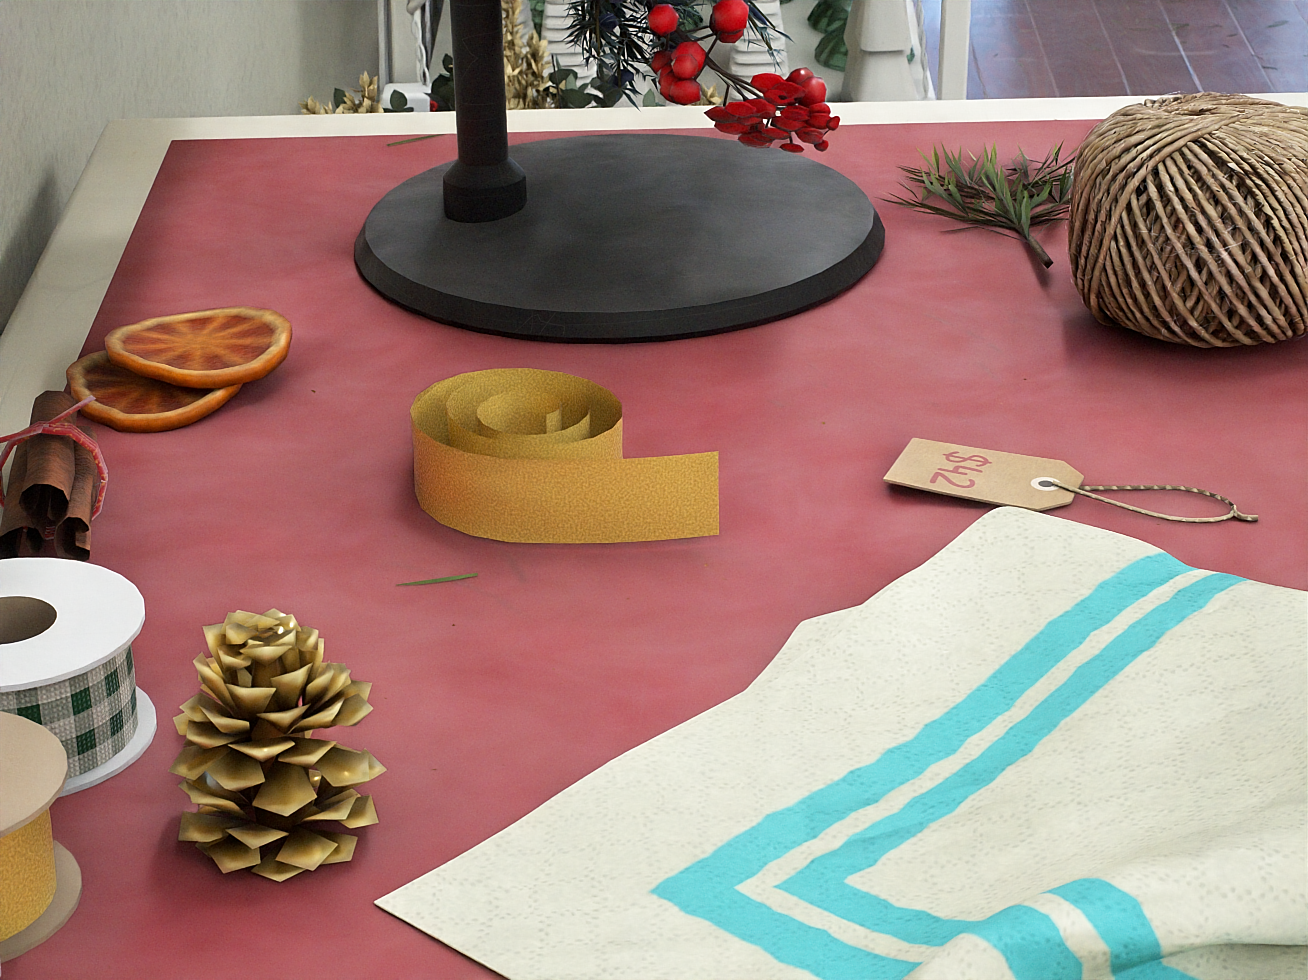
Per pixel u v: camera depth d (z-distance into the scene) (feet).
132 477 3.025
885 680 2.594
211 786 2.416
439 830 2.431
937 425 3.086
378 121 3.960
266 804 2.340
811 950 2.258
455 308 3.335
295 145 3.884
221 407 3.169
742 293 3.320
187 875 2.381
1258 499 2.919
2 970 2.272
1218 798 2.316
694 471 2.831
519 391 2.971
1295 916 2.139
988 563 2.701
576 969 2.246
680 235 3.434
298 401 3.178
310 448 3.074
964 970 2.060
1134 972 2.152
